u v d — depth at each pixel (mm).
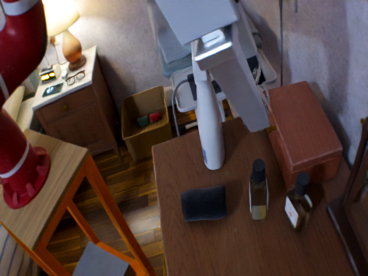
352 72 493
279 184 566
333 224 472
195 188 566
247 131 672
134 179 1844
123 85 2035
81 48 1624
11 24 536
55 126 1666
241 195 573
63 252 1610
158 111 2152
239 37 279
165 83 2094
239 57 214
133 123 2164
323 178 529
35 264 1241
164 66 896
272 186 568
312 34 629
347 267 422
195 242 534
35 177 767
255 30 908
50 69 1612
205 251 519
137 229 1615
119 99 2097
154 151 700
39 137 914
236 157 634
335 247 452
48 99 1529
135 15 1743
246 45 284
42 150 849
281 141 537
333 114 621
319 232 480
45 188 758
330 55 568
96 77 1704
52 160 823
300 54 733
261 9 945
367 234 376
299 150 504
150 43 1884
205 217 531
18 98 1646
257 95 247
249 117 264
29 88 1781
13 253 1065
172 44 967
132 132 2109
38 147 864
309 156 491
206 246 524
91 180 864
